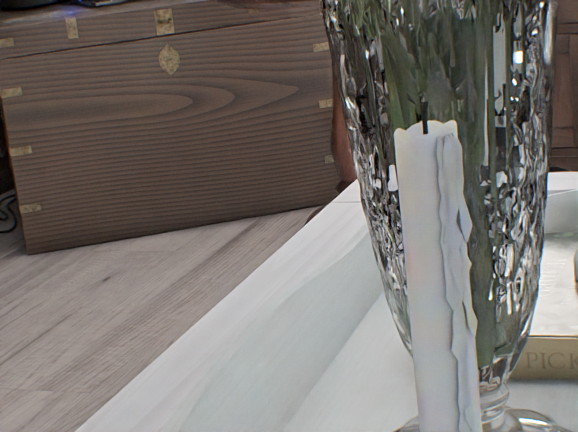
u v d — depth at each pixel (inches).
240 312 34.51
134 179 114.21
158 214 115.41
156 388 30.27
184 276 103.59
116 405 29.59
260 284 36.49
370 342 30.61
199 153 114.98
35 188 112.43
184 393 29.82
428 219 17.84
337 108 86.31
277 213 117.89
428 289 18.11
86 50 110.72
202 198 115.98
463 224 17.84
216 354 31.87
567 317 28.31
